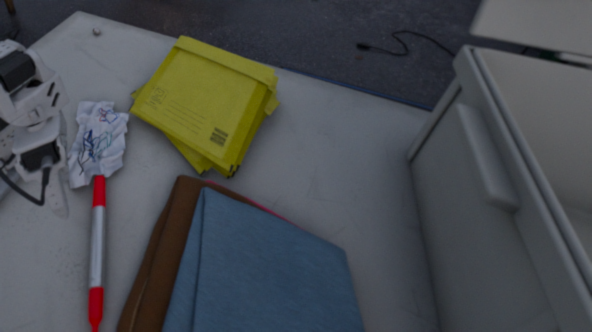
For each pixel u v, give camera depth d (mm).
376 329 331
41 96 298
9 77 277
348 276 343
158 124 513
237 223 378
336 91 591
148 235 404
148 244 387
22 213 438
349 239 393
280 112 555
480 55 371
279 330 311
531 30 365
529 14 364
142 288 351
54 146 299
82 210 434
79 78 661
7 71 276
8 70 277
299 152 489
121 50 736
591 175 386
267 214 392
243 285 333
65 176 354
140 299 344
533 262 236
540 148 399
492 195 264
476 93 343
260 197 436
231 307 321
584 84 352
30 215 435
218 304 325
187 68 580
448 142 383
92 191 455
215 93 528
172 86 559
